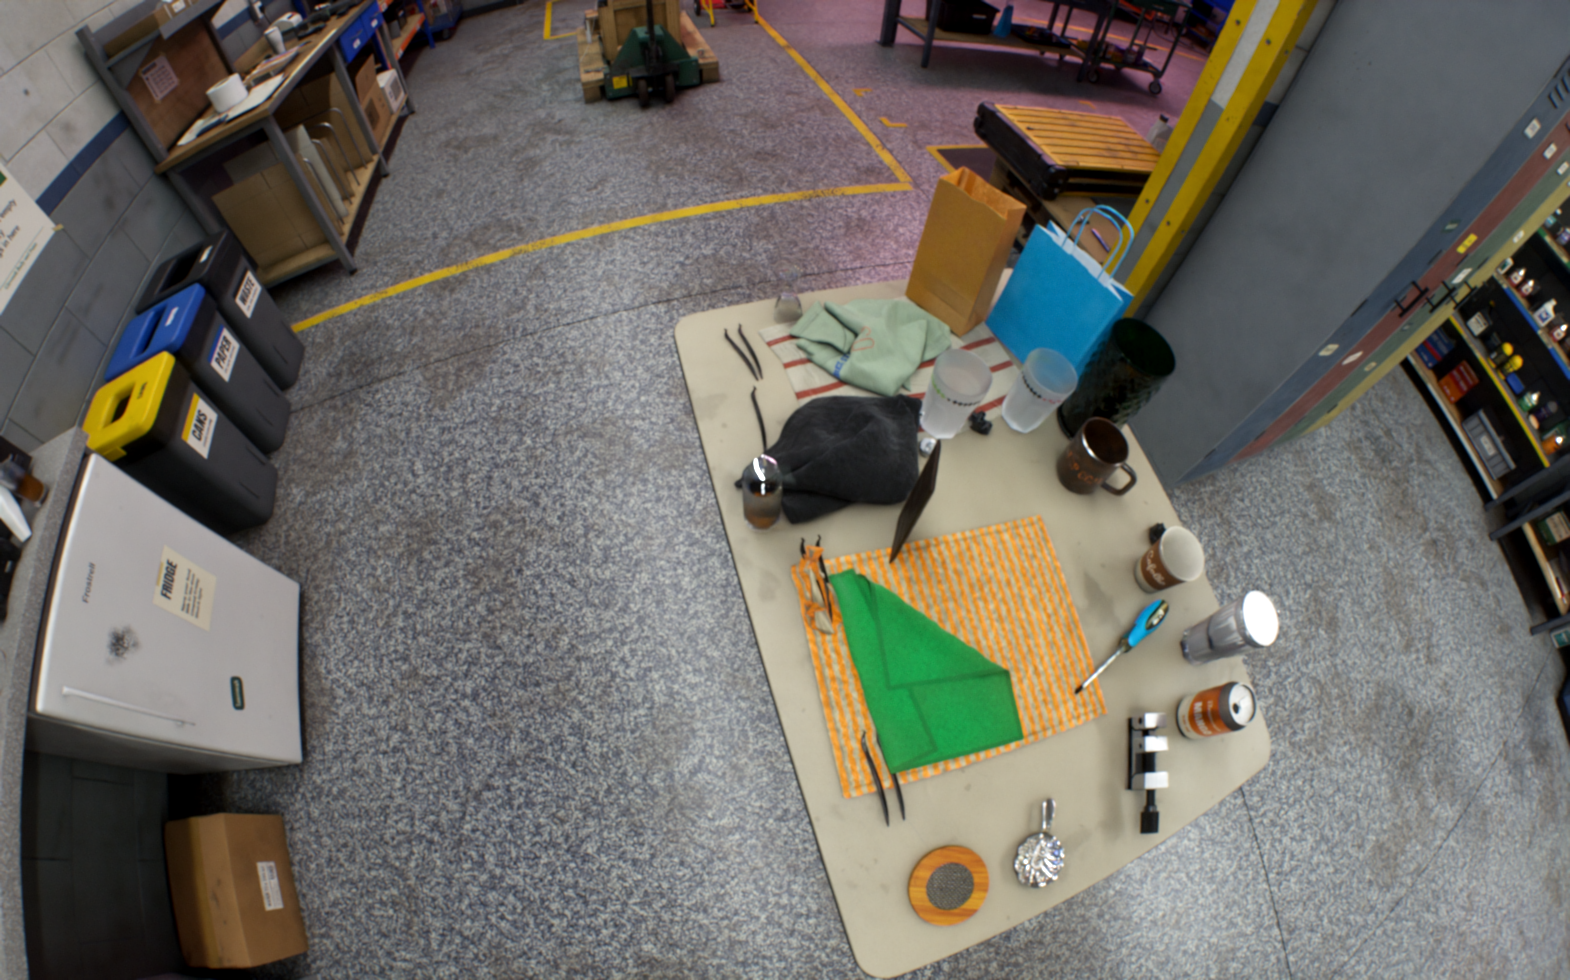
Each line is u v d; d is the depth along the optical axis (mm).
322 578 1444
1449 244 653
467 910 1072
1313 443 1814
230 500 1345
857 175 2376
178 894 768
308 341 1891
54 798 613
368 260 2114
